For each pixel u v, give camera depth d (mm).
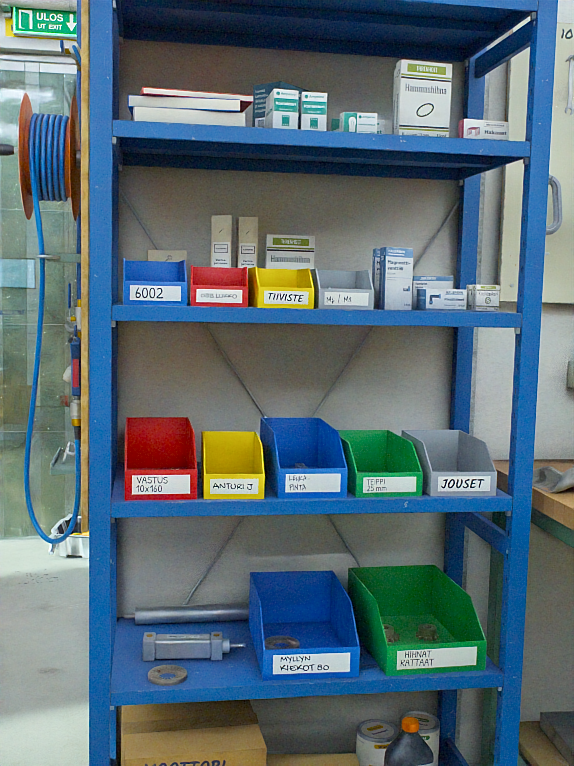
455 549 2191
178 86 2017
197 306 1669
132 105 1635
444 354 2182
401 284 1804
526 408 1788
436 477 1794
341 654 1800
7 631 3271
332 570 2091
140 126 1616
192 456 1808
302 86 2060
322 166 2059
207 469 1940
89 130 1769
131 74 1998
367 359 2153
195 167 2015
